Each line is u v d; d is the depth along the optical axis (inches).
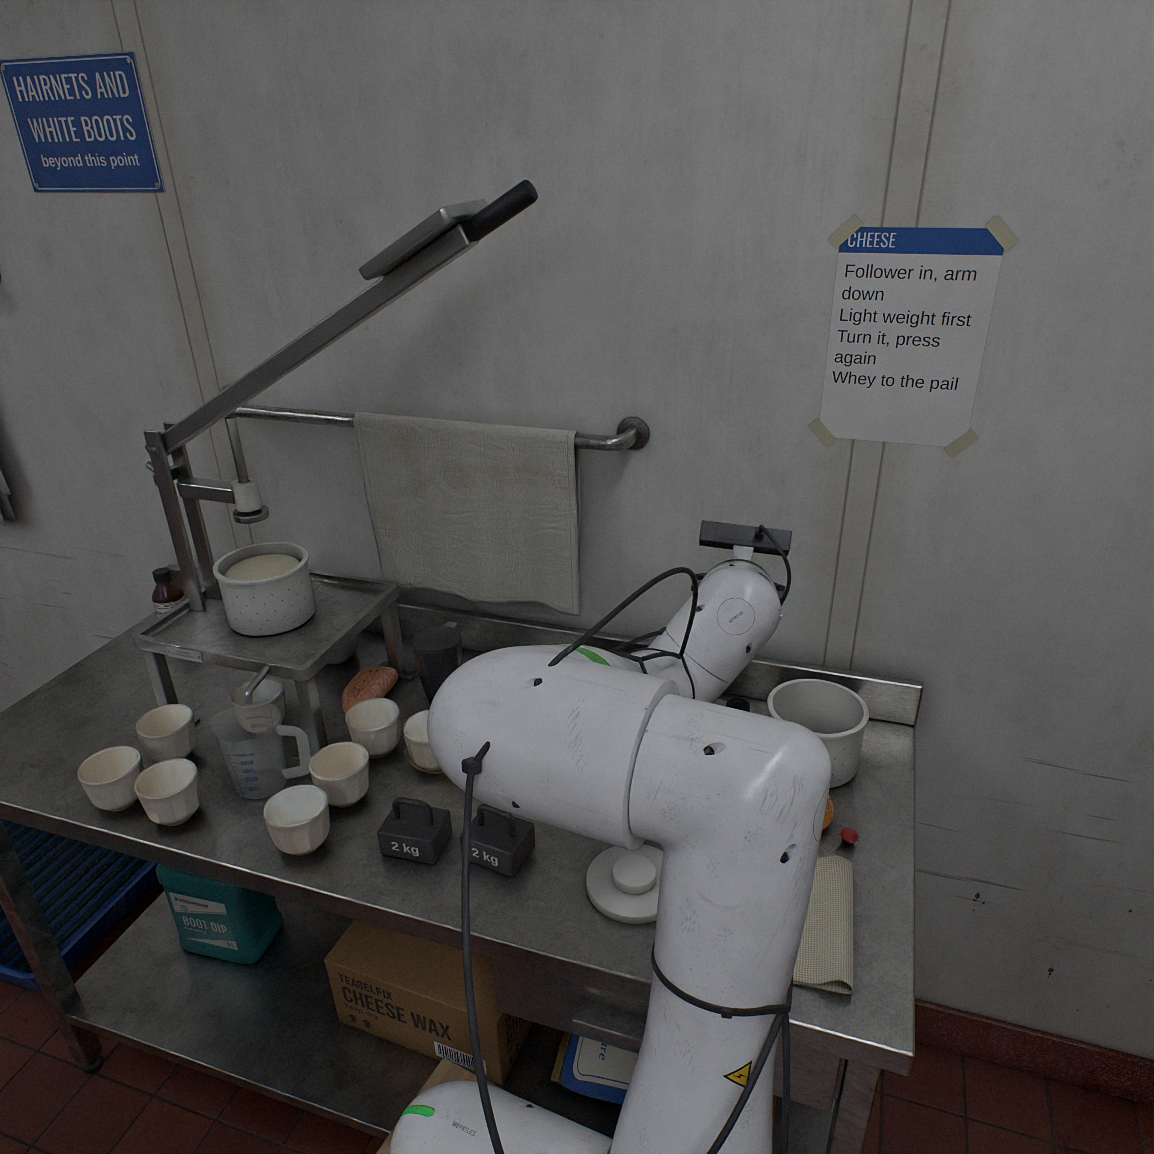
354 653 67.77
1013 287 45.96
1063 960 64.56
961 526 52.53
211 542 73.71
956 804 61.47
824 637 58.91
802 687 55.98
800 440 53.35
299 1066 63.74
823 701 56.21
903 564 54.79
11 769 56.36
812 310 49.73
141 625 72.42
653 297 52.33
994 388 48.47
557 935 43.84
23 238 65.68
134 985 70.14
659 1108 24.12
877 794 52.34
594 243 52.02
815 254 48.36
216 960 72.06
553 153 50.46
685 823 22.43
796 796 21.73
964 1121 66.83
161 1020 67.31
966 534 52.65
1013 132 42.95
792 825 21.84
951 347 48.20
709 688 40.06
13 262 67.03
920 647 56.96
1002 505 51.19
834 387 51.23
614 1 45.99
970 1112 67.42
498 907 45.49
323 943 73.30
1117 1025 65.65
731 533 47.50
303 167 55.84
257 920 71.24
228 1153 66.05
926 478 51.91
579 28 47.10
